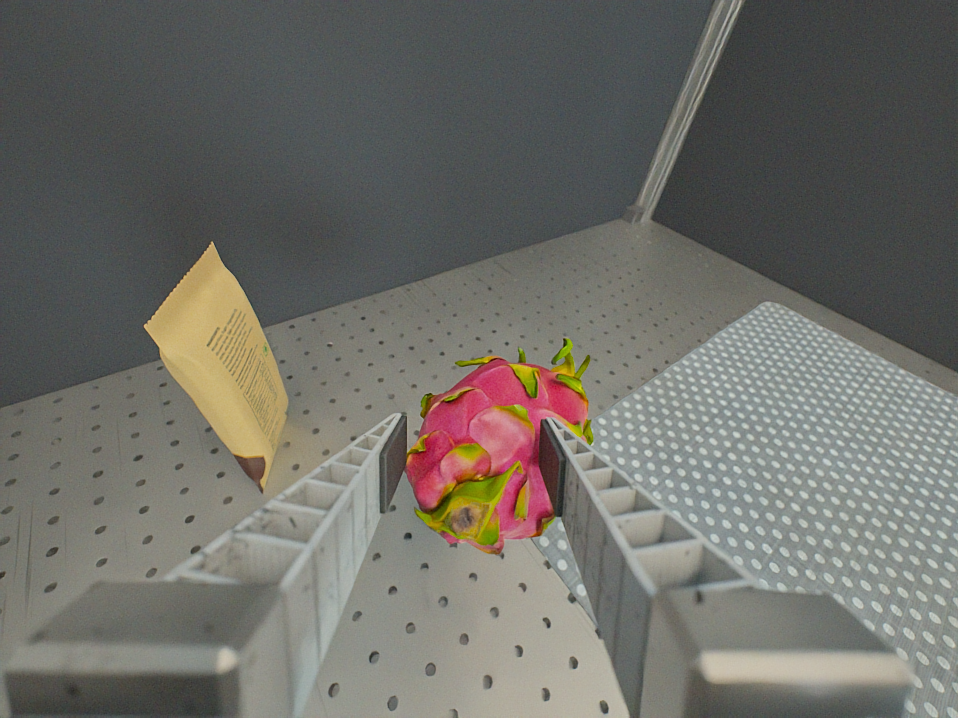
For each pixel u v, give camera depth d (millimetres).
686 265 630
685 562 66
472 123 423
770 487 339
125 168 278
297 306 432
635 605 58
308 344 412
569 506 99
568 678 231
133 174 282
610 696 227
